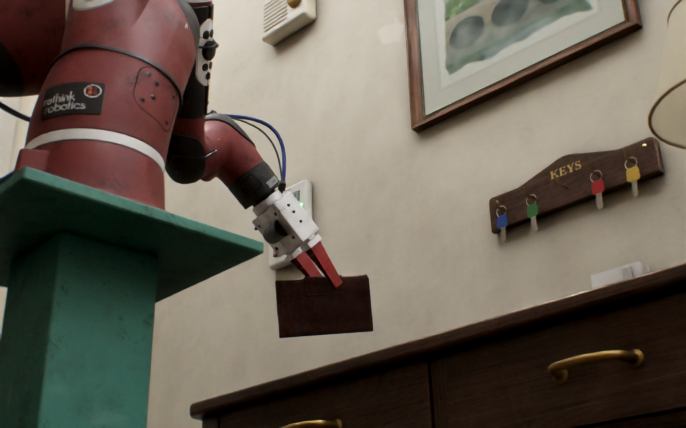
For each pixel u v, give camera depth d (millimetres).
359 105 2124
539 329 1125
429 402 1210
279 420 1400
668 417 983
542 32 1795
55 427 745
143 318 837
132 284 841
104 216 787
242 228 2299
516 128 1774
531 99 1770
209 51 1465
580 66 1711
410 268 1858
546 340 1113
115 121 870
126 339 817
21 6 1042
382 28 2148
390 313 1860
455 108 1875
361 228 1995
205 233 828
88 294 806
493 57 1867
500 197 1729
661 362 1003
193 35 1016
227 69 2573
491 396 1144
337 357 1928
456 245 1791
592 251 1574
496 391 1141
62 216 785
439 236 1829
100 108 869
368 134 2072
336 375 1315
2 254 858
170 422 2266
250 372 2110
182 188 2551
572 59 1725
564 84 1725
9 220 790
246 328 2168
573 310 1075
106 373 793
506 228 1706
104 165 844
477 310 1708
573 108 1693
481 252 1743
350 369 1296
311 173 2173
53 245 813
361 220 2003
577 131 1671
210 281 2326
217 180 2441
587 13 1731
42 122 873
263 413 1431
